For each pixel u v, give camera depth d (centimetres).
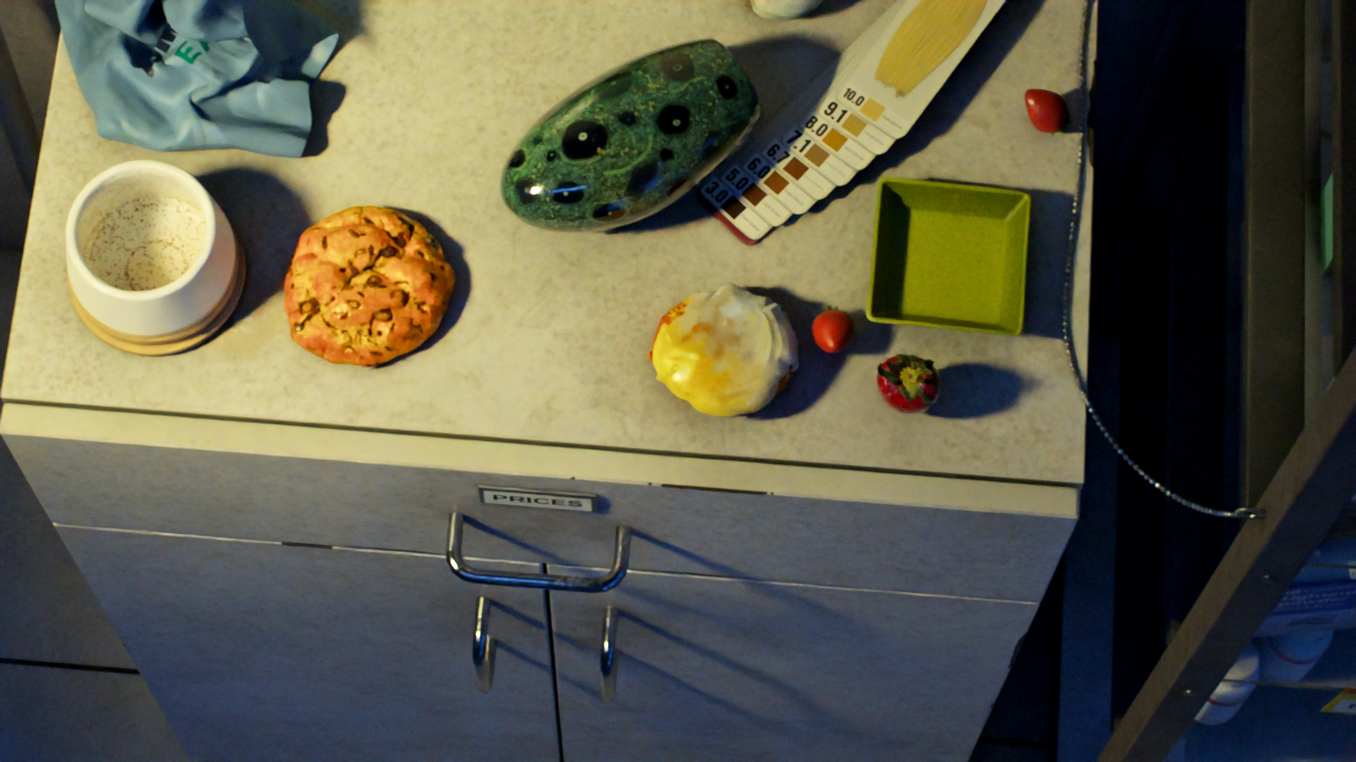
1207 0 192.8
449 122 172.2
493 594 187.6
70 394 166.2
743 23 174.7
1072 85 173.7
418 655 202.8
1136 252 223.0
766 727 213.8
